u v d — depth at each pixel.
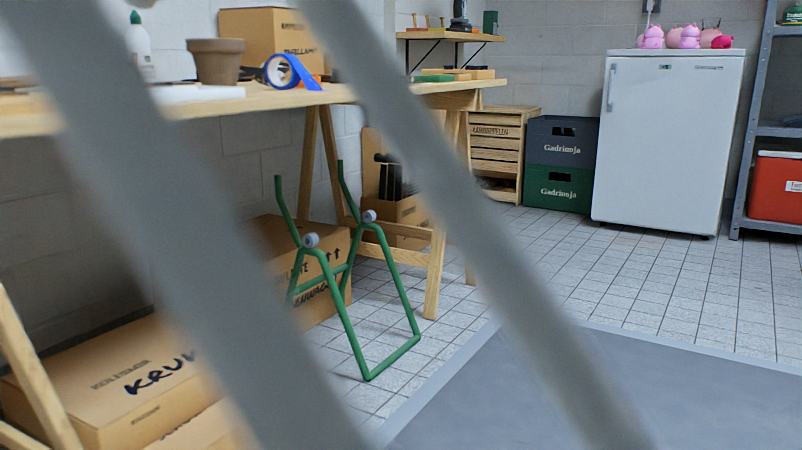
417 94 0.229
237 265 0.125
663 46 3.025
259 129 1.992
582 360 0.214
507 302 0.217
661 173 2.625
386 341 1.716
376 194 2.475
